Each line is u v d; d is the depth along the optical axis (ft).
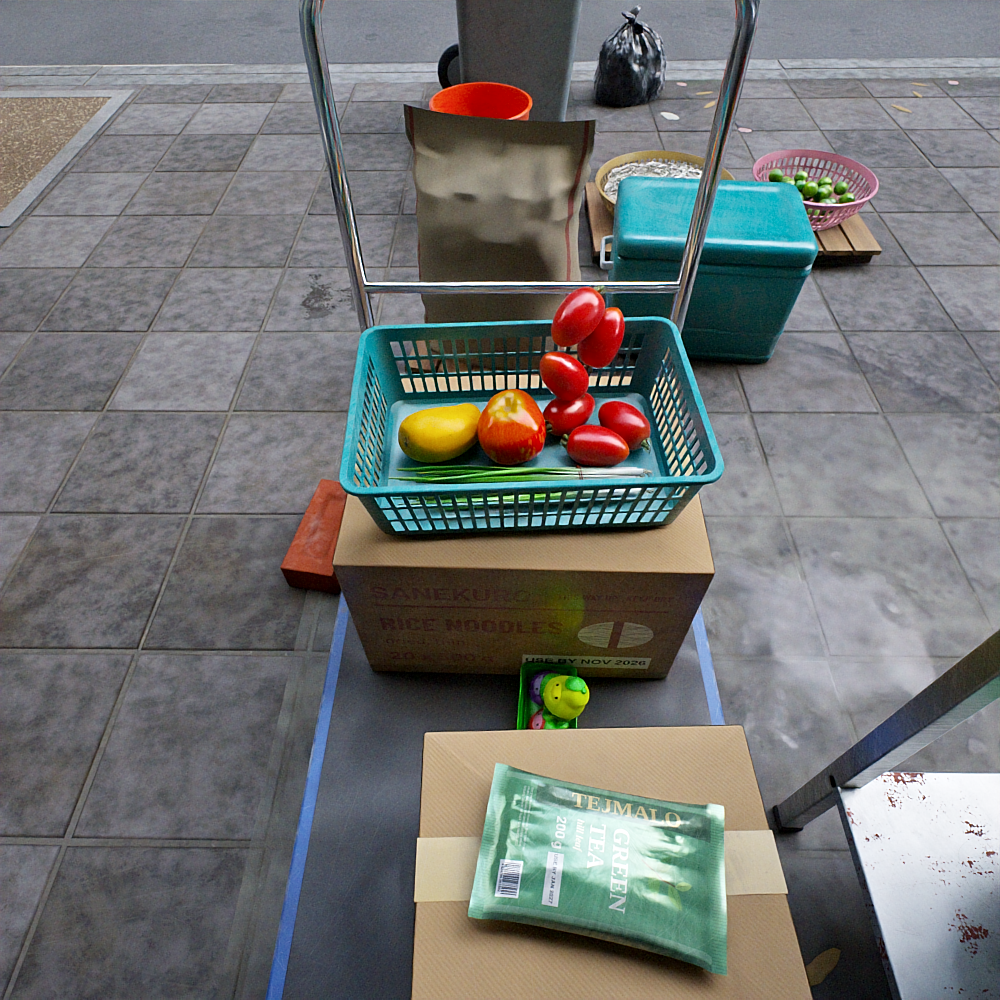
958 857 2.422
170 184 7.331
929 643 3.740
